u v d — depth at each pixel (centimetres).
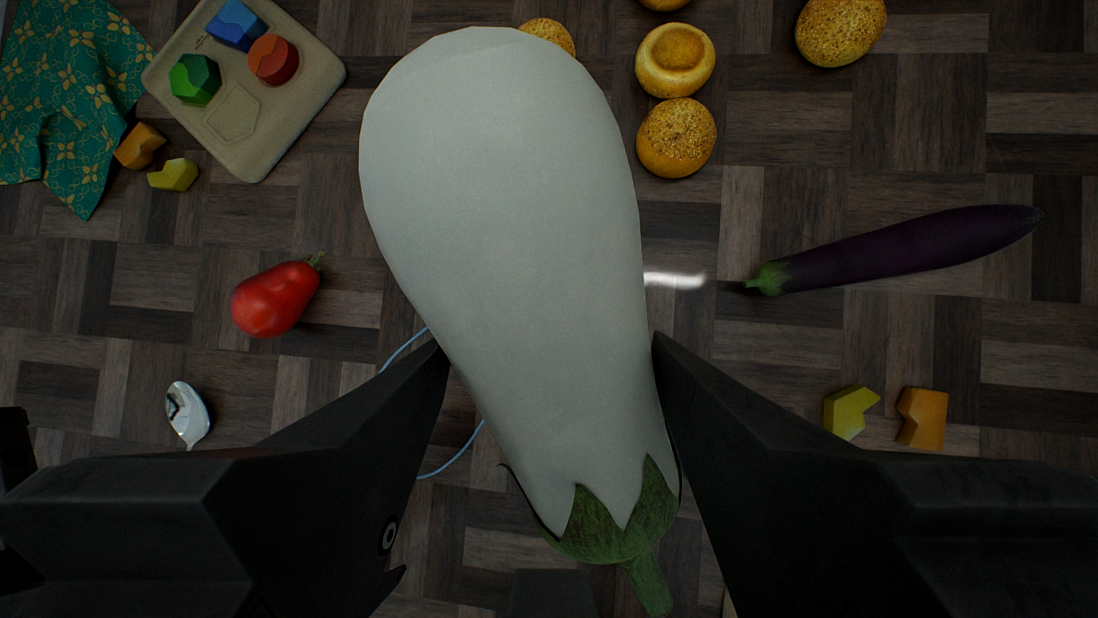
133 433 44.8
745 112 38.6
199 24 45.2
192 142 46.2
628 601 37.2
